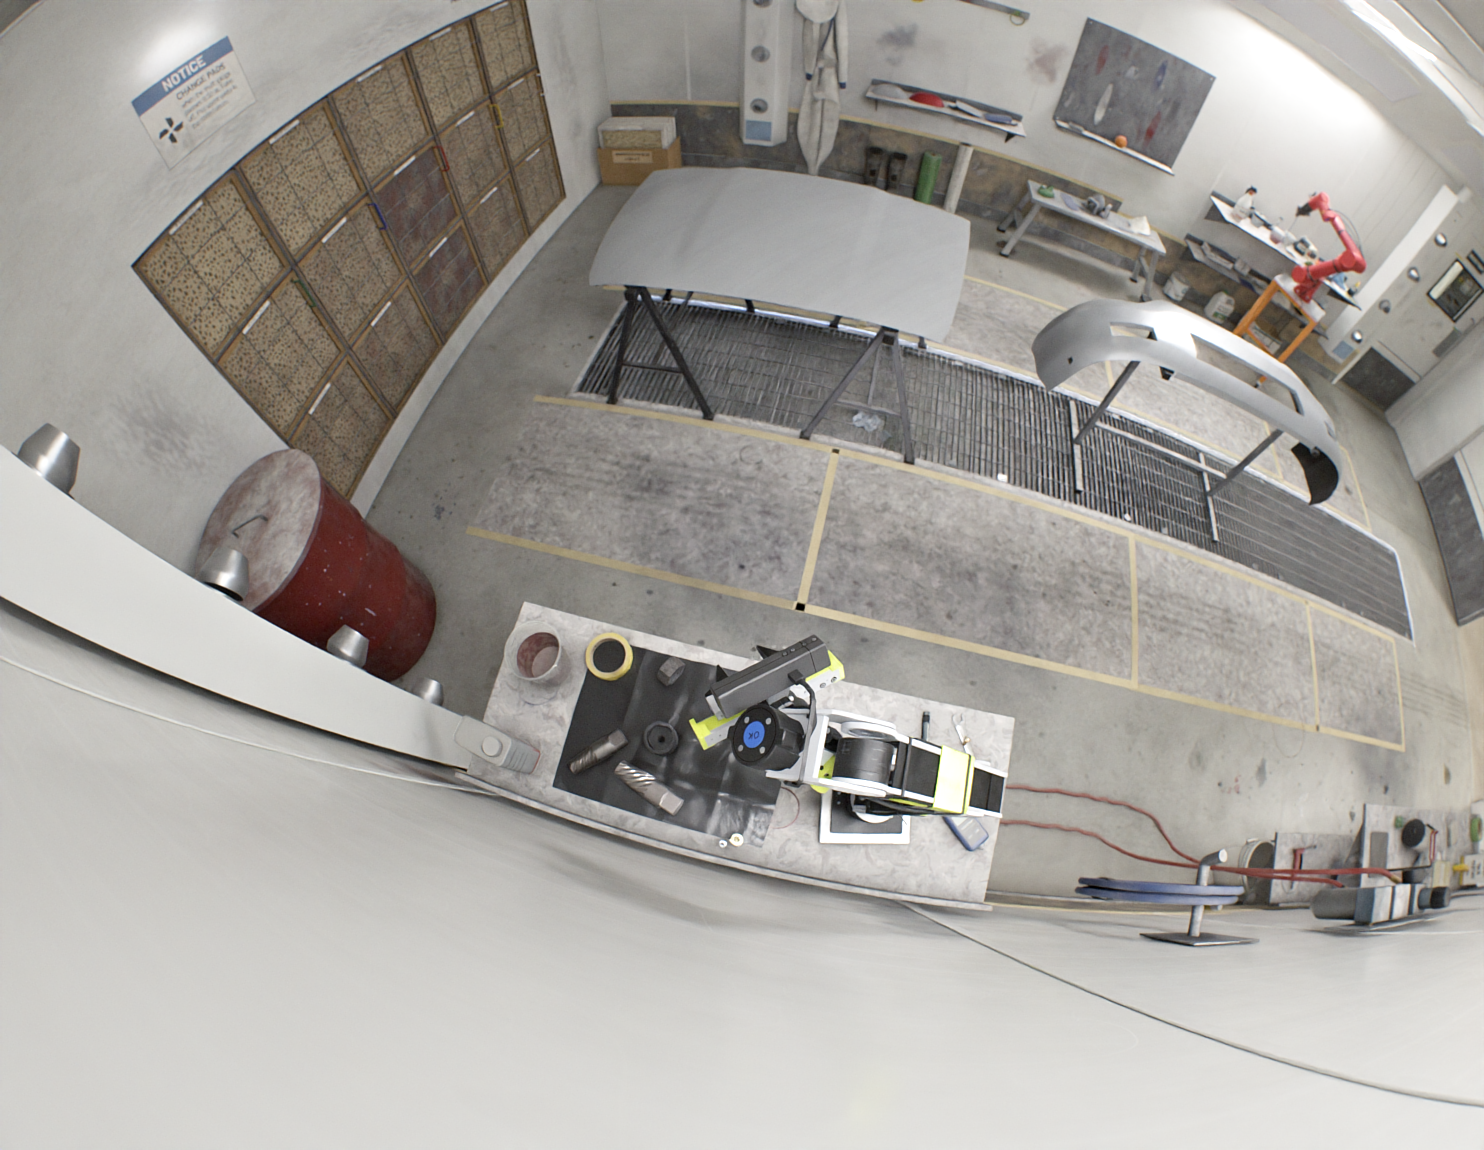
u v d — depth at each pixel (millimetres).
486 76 1837
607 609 2190
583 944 325
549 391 2592
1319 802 1886
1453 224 1234
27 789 92
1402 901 531
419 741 1180
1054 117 2432
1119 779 1974
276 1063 81
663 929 436
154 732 283
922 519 2370
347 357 1902
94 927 71
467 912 300
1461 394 2136
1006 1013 324
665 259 1770
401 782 745
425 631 2067
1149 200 2689
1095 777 1979
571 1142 110
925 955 533
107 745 195
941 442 2528
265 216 1185
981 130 2720
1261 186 2138
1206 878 743
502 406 2559
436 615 2158
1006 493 2438
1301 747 1999
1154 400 2750
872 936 617
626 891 564
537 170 2686
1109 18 1666
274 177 1125
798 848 1065
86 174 448
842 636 2175
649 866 827
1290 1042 186
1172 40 1601
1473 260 1390
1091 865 1849
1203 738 2031
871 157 3029
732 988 315
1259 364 1679
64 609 304
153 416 1047
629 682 1176
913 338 2782
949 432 2554
